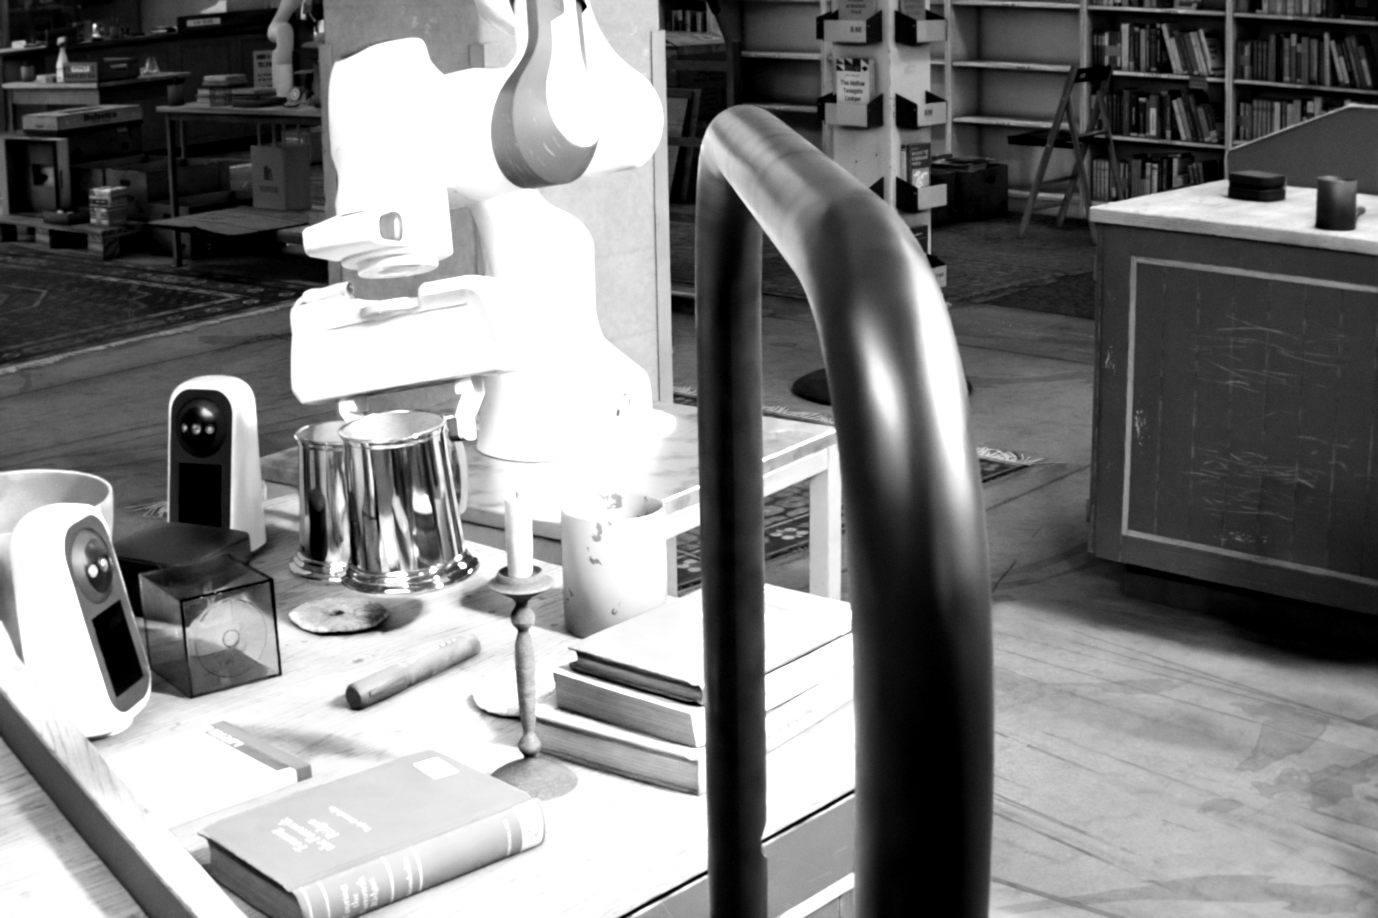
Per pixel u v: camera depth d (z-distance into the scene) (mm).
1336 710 3332
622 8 3043
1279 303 3556
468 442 2006
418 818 1091
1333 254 3454
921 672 379
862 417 395
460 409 1455
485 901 1054
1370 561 3533
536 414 1922
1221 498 3729
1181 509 3796
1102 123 8765
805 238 456
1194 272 3666
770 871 1209
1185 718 3334
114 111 9610
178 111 8257
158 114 13196
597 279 3101
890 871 387
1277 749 3181
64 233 9206
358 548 1449
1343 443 3525
